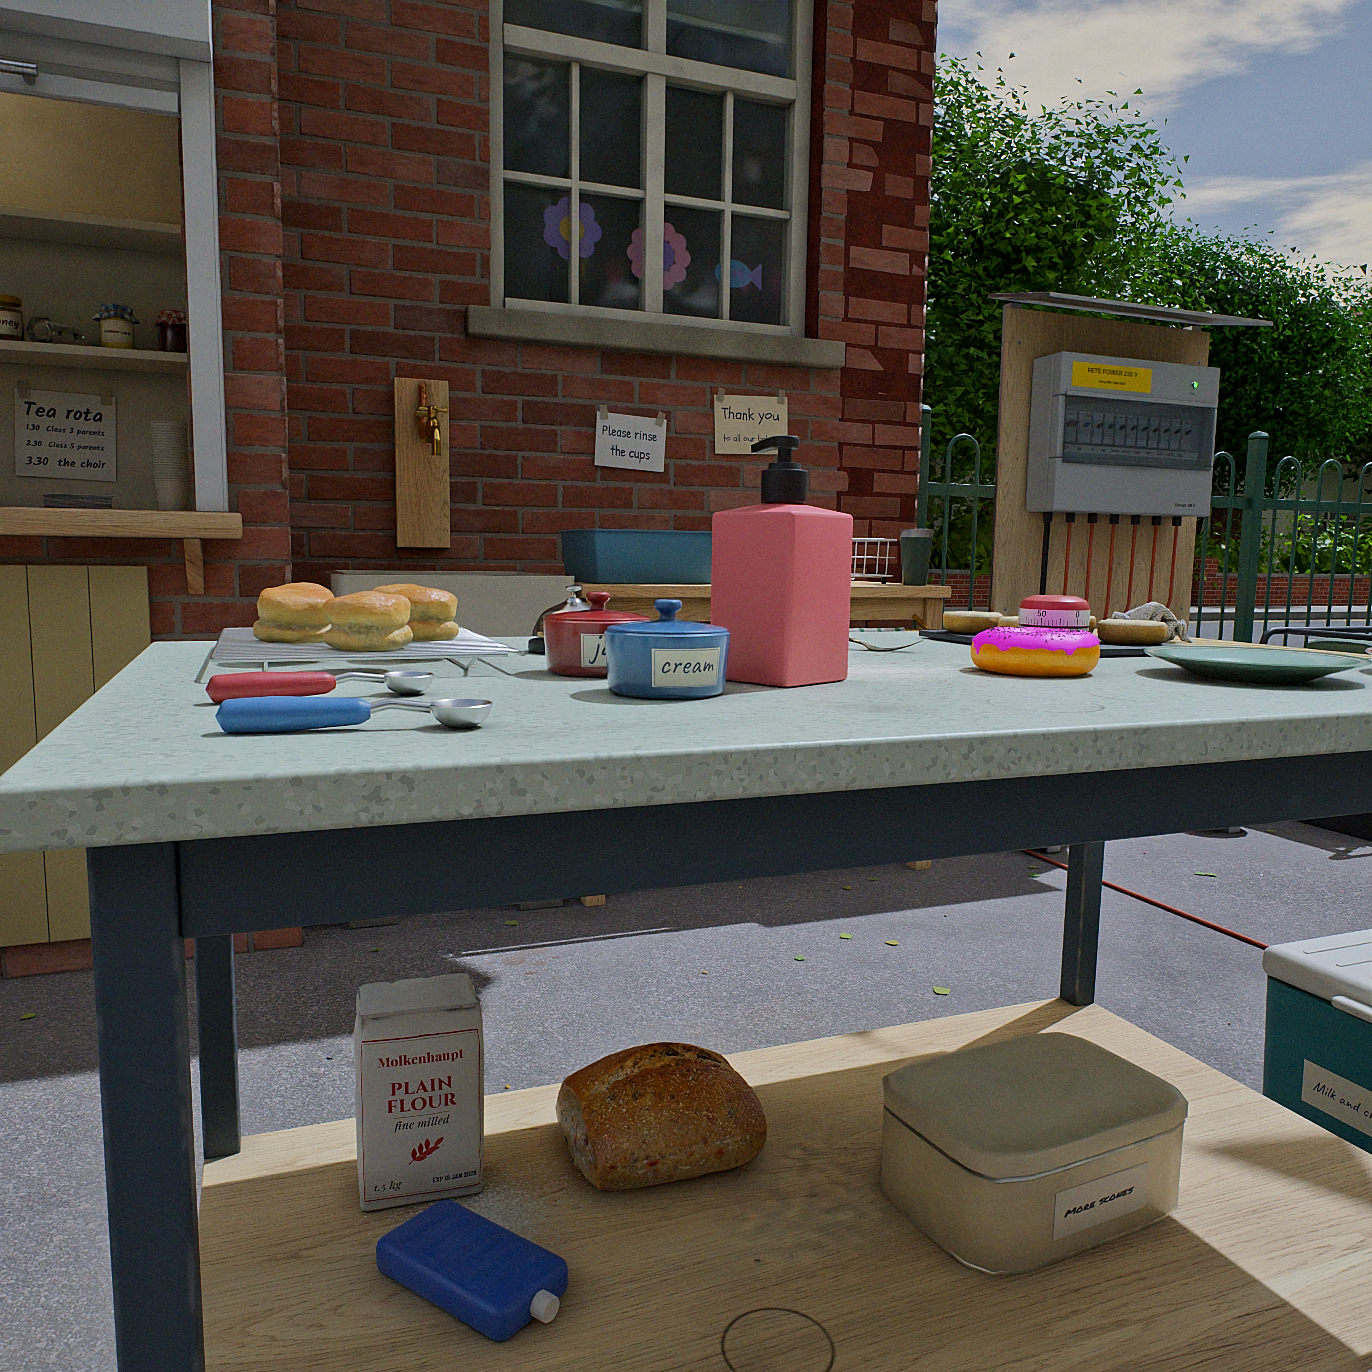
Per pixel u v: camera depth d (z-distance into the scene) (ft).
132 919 1.540
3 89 6.086
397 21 8.900
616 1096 3.453
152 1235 1.603
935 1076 3.450
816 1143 3.697
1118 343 10.985
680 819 1.865
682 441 10.275
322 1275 2.981
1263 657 3.083
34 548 6.661
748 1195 3.390
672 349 9.970
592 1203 3.335
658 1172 3.359
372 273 9.070
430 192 9.164
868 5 10.431
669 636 2.246
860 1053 4.374
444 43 9.061
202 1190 3.366
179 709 2.045
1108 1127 3.144
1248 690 2.626
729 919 8.286
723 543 2.606
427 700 2.222
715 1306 2.885
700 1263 3.060
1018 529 10.808
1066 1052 3.631
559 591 7.992
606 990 6.903
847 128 10.502
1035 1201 3.022
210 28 6.360
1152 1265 3.078
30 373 8.165
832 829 1.982
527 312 9.439
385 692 2.335
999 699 2.383
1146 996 6.937
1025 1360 2.705
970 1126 3.148
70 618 6.716
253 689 2.127
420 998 3.285
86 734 1.759
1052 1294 2.951
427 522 9.391
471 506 9.624
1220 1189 3.457
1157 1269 3.061
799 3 10.470
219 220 6.810
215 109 6.729
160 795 1.443
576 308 9.995
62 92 6.162
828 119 10.417
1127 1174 3.181
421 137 9.080
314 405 9.029
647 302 10.284
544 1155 3.597
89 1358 3.694
